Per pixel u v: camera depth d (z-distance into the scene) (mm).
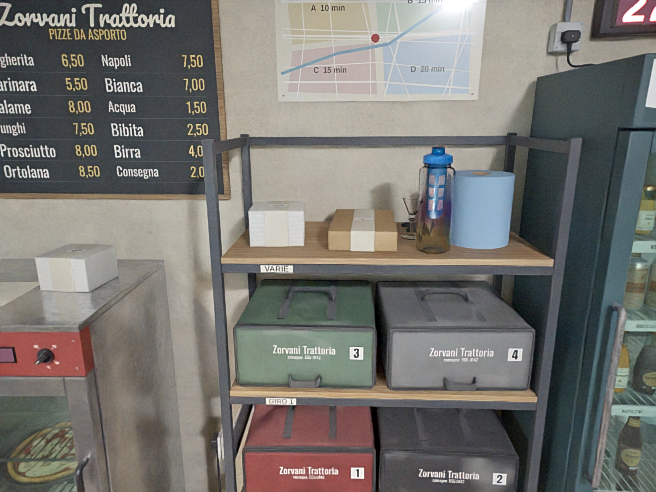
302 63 1635
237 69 1652
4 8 1616
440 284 1728
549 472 1486
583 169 1276
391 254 1332
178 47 1627
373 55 1620
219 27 1608
